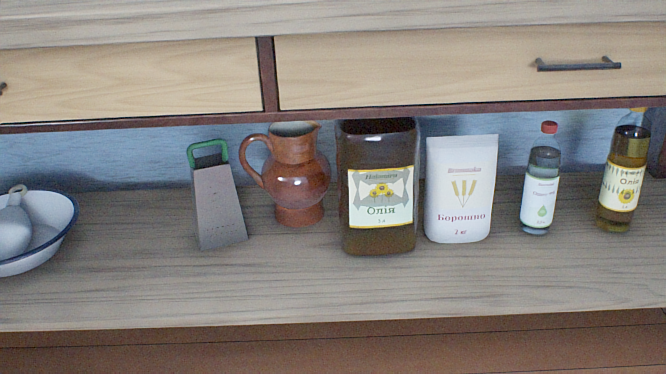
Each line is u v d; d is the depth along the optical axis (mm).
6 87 897
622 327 1377
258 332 1416
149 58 877
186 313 1150
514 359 1312
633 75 896
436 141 1225
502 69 891
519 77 897
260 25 806
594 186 1477
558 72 893
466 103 922
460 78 897
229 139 1580
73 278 1254
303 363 1329
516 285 1179
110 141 1580
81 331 1440
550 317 1416
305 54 877
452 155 1218
